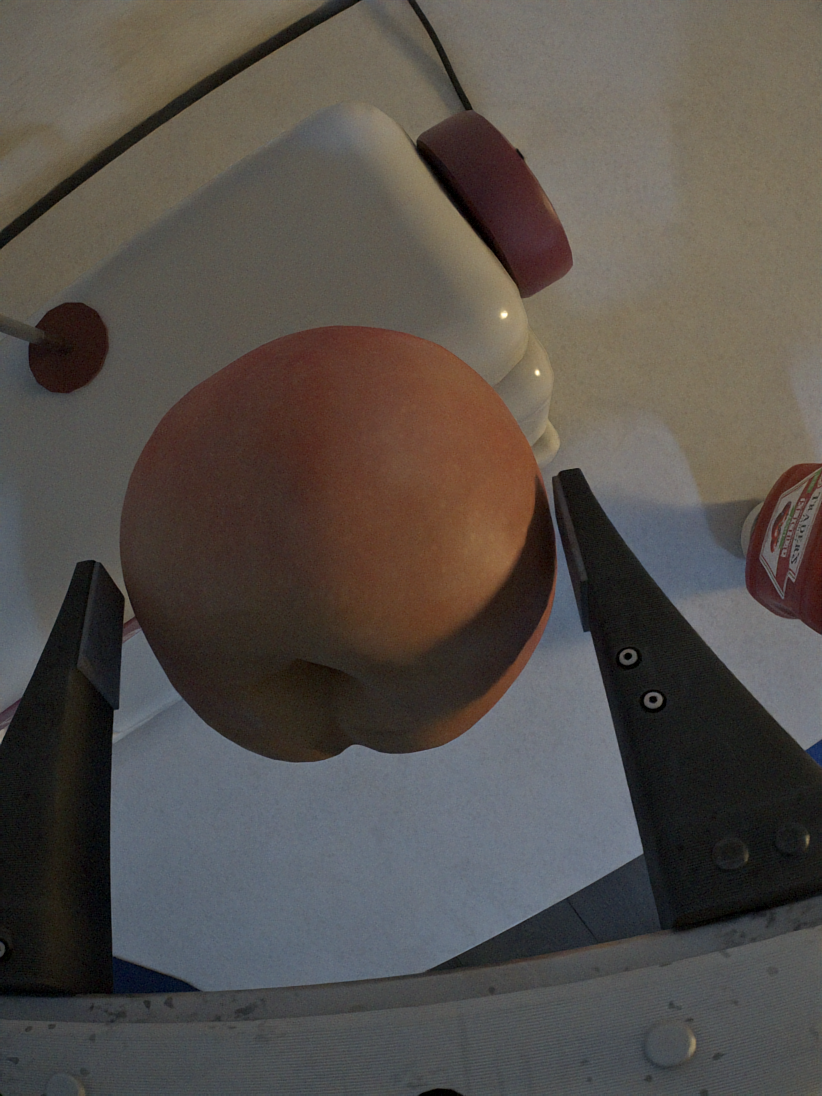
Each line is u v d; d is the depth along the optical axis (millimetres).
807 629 515
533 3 516
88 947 113
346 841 526
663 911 110
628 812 520
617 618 130
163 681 450
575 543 141
